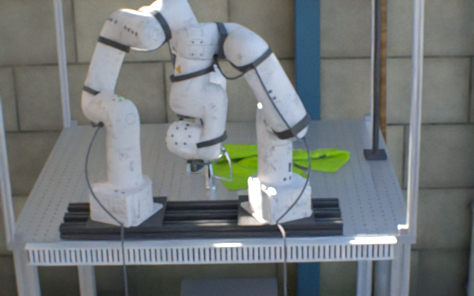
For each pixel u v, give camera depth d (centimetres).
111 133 237.6
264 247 239.1
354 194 264.1
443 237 371.5
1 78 352.7
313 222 240.0
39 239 243.3
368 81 351.1
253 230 242.4
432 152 359.9
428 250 373.5
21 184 366.7
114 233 242.7
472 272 363.3
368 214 252.2
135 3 342.7
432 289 379.2
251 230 242.4
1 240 374.8
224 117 229.3
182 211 249.3
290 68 349.9
